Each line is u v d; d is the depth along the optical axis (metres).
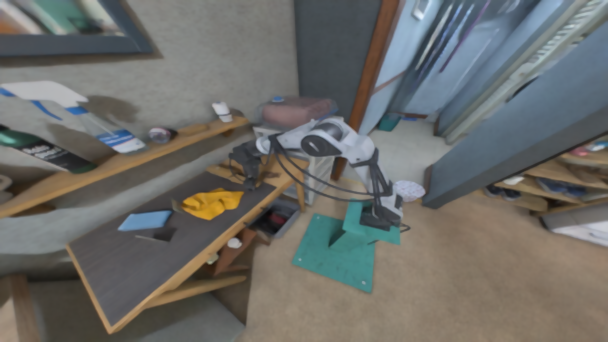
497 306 0.775
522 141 0.706
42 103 0.314
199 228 0.456
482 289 0.830
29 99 0.271
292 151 0.783
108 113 0.390
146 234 0.449
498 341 0.684
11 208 0.285
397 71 1.634
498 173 0.799
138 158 0.404
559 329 0.704
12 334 0.300
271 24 0.611
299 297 0.841
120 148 0.391
